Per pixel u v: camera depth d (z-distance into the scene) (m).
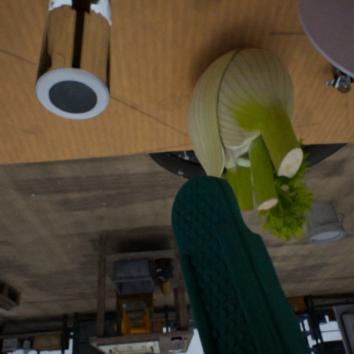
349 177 2.385
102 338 2.433
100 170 2.063
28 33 0.254
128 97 0.316
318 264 4.082
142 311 3.154
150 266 3.054
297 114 0.355
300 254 3.711
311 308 5.371
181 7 0.247
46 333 4.990
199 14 0.252
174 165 0.980
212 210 0.128
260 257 0.118
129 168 2.071
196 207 0.135
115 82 0.299
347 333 3.077
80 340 4.953
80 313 5.214
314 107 0.348
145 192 2.326
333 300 5.982
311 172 2.286
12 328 5.730
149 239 3.017
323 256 3.837
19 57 0.270
